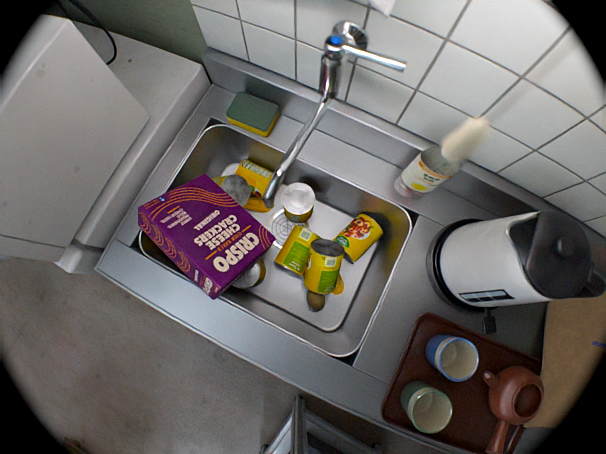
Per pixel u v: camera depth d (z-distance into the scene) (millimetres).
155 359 1235
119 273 536
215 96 621
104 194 519
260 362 505
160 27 556
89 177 463
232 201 593
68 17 651
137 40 645
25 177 348
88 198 481
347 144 598
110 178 526
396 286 536
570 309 521
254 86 562
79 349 1235
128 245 549
